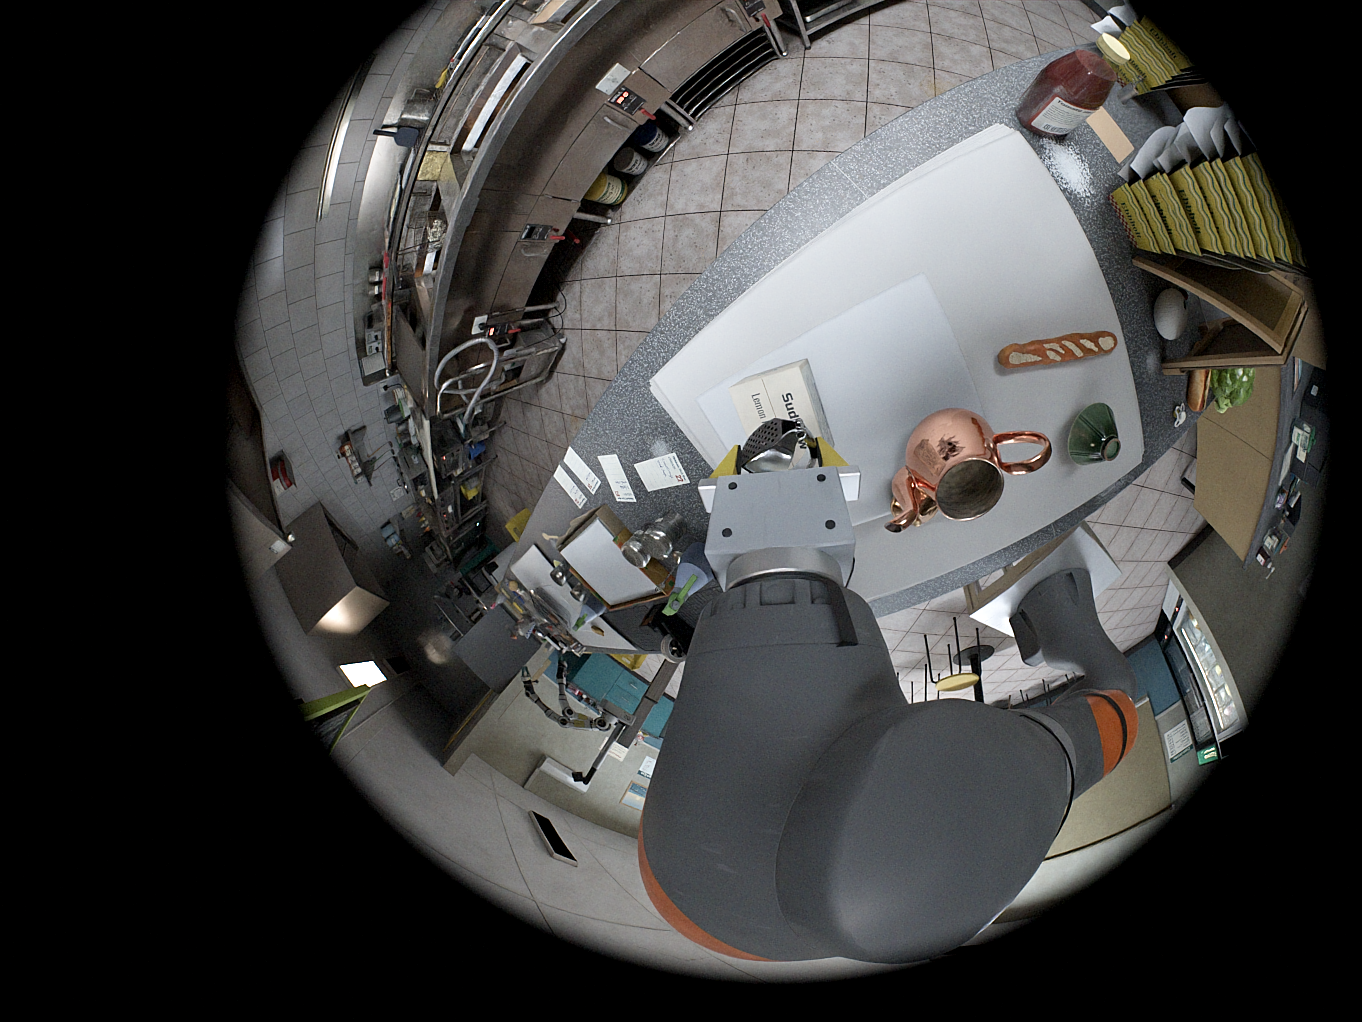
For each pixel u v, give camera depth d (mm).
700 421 561
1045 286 322
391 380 1097
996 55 460
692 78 735
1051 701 1788
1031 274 324
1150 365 288
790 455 259
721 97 918
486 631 2004
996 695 2077
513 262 956
